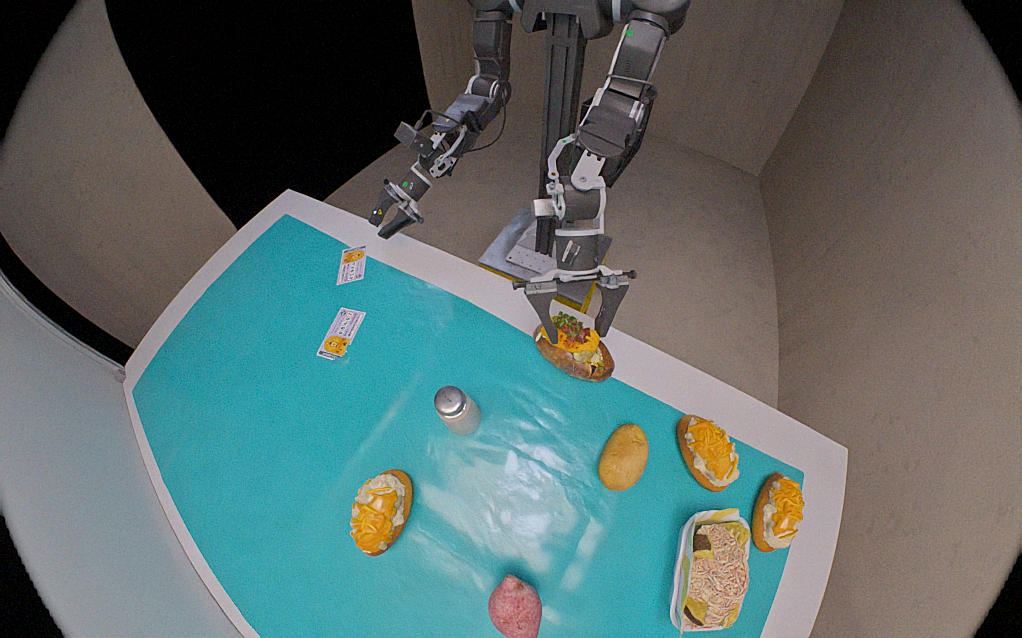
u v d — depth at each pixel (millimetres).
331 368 468
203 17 544
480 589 309
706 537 285
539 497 374
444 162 533
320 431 412
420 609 291
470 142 558
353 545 329
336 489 366
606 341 498
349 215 686
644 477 382
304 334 504
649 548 331
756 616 256
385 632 269
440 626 280
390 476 342
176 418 397
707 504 356
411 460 396
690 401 440
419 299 543
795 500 285
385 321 518
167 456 354
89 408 255
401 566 320
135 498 251
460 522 353
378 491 318
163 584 177
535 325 514
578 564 324
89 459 190
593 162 319
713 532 291
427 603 296
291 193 771
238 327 510
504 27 414
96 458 210
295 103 1325
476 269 580
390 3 1408
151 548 209
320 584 294
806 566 280
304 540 323
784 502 292
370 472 383
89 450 201
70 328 451
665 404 438
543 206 394
